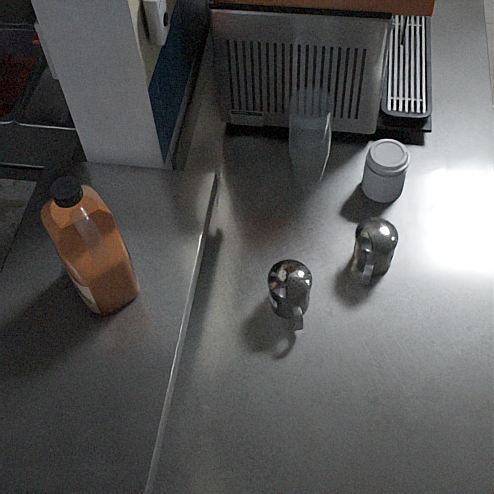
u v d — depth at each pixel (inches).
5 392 41.50
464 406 43.94
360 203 53.97
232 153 57.76
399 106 57.15
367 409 44.15
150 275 45.90
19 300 45.28
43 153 58.90
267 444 43.16
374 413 43.97
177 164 54.16
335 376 45.59
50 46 43.20
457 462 41.91
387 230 47.87
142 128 48.15
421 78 59.97
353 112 55.21
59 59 44.00
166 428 44.12
